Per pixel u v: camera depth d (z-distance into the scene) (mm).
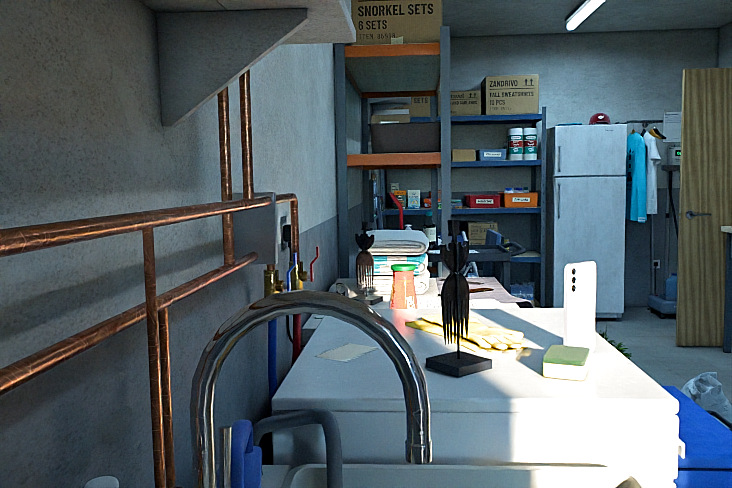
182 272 866
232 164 1114
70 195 584
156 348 596
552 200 5787
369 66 3016
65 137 577
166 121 798
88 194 617
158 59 792
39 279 534
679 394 2338
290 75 1664
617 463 965
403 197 6009
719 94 4731
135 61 726
